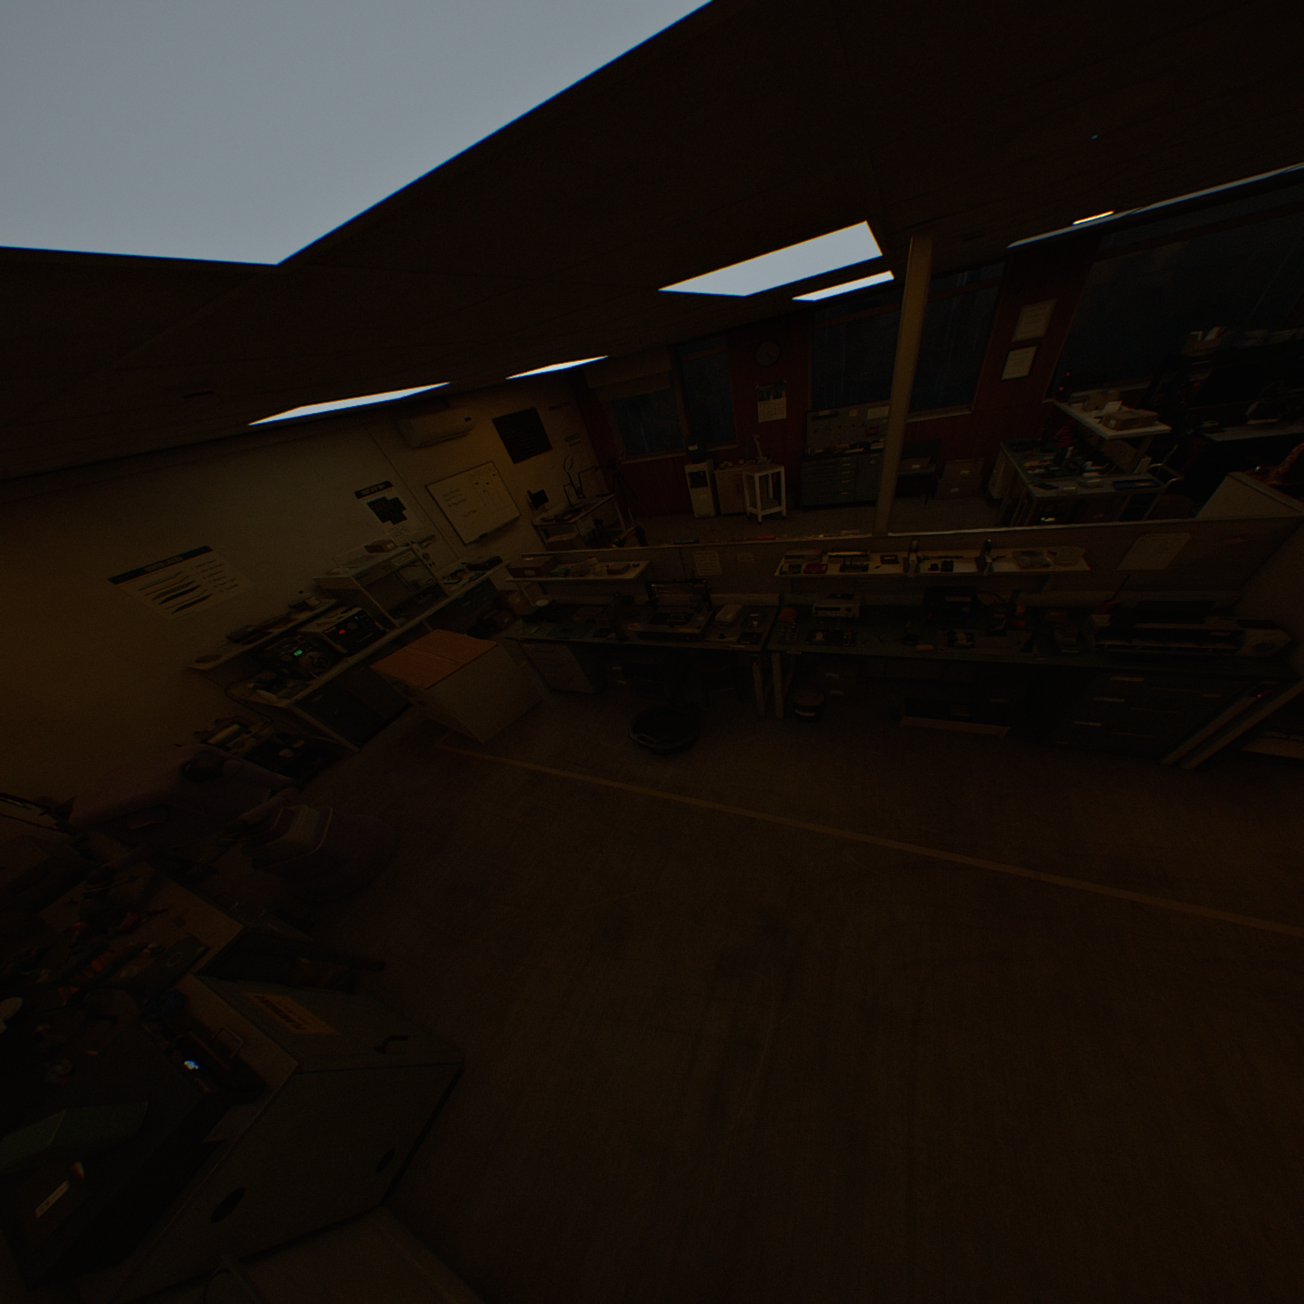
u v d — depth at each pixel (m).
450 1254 1.287
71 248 0.391
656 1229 1.249
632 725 2.854
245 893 2.533
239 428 2.561
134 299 0.542
